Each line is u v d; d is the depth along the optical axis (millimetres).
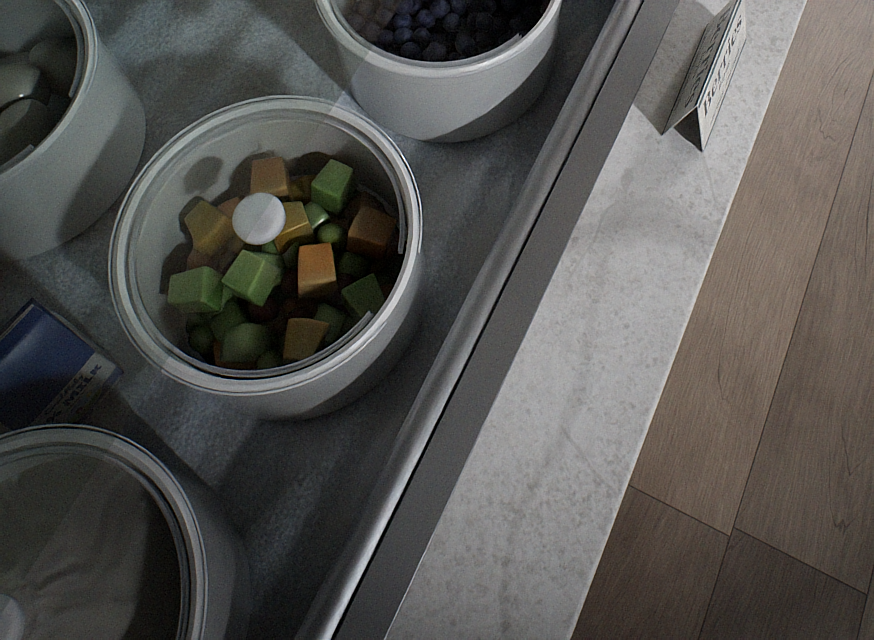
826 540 1234
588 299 539
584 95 607
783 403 1323
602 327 531
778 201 1483
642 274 548
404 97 632
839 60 1625
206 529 485
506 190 673
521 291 538
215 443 578
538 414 506
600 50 625
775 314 1388
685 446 1288
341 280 575
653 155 589
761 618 1185
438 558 468
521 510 481
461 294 632
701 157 589
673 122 582
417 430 497
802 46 1637
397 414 591
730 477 1270
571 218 563
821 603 1196
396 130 686
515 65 626
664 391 1325
